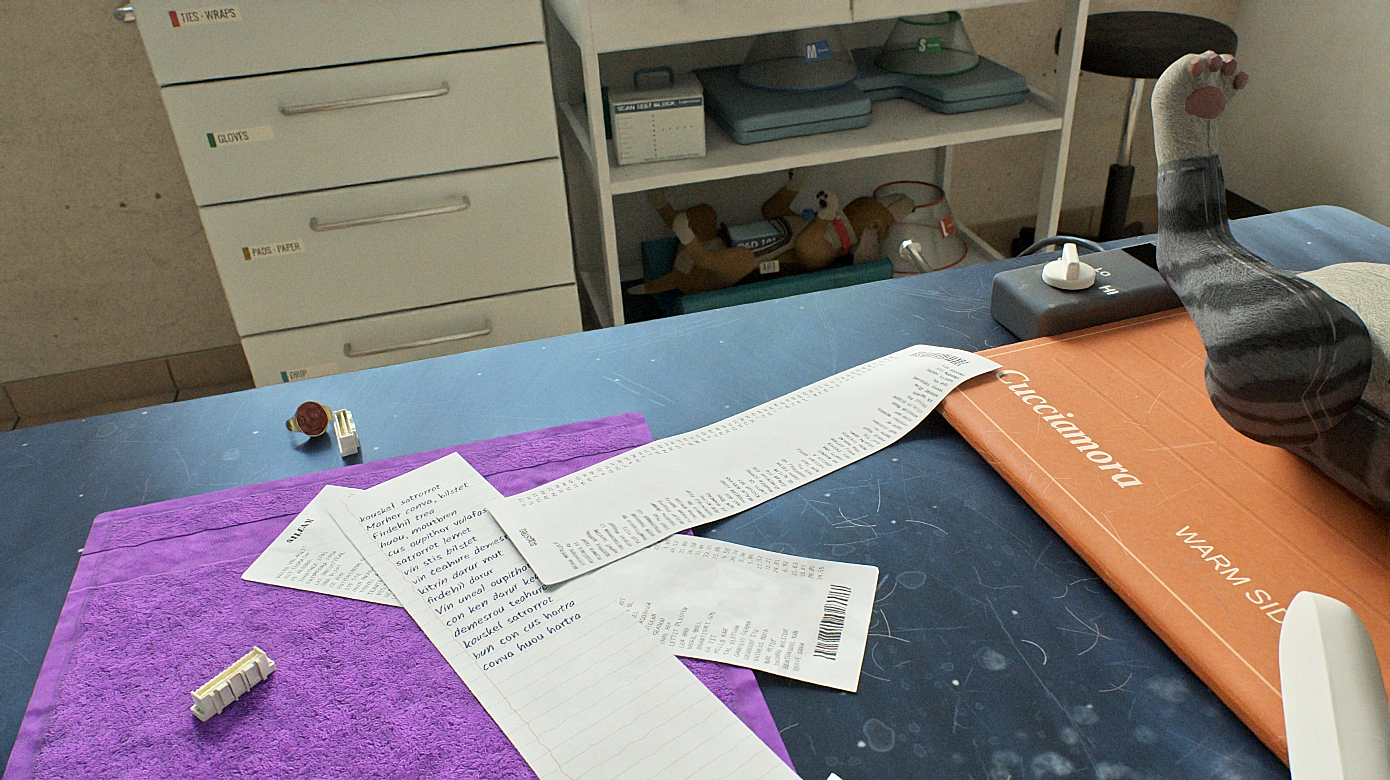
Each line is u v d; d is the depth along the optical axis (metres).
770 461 0.539
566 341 0.660
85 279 1.993
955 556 0.471
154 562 0.491
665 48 2.044
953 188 2.392
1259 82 2.325
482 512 0.509
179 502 0.530
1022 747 0.382
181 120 1.407
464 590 0.462
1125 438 0.514
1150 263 0.638
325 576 0.476
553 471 0.536
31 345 2.029
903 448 0.544
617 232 2.215
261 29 1.377
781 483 0.523
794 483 0.522
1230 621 0.408
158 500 0.539
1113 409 0.536
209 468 0.561
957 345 0.631
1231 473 0.486
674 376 0.617
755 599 0.451
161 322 2.073
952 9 1.677
